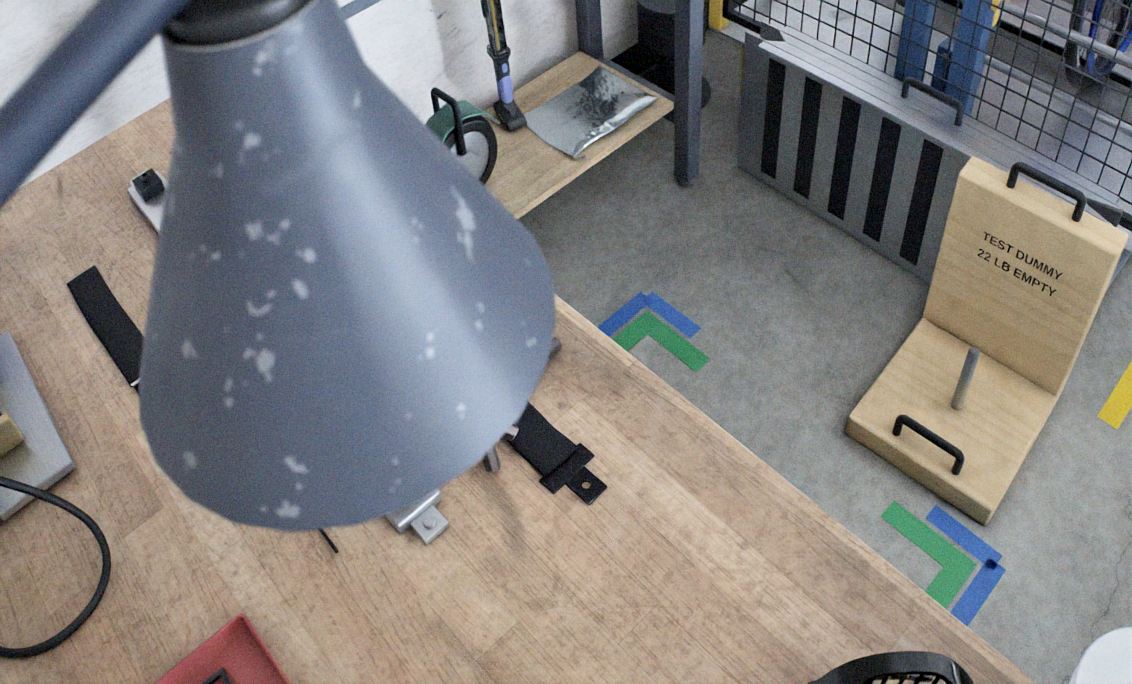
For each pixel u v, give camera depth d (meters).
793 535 0.688
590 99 2.267
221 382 0.255
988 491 1.666
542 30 2.374
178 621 0.682
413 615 0.673
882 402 1.823
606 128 2.160
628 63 2.685
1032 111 2.058
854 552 0.674
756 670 0.623
